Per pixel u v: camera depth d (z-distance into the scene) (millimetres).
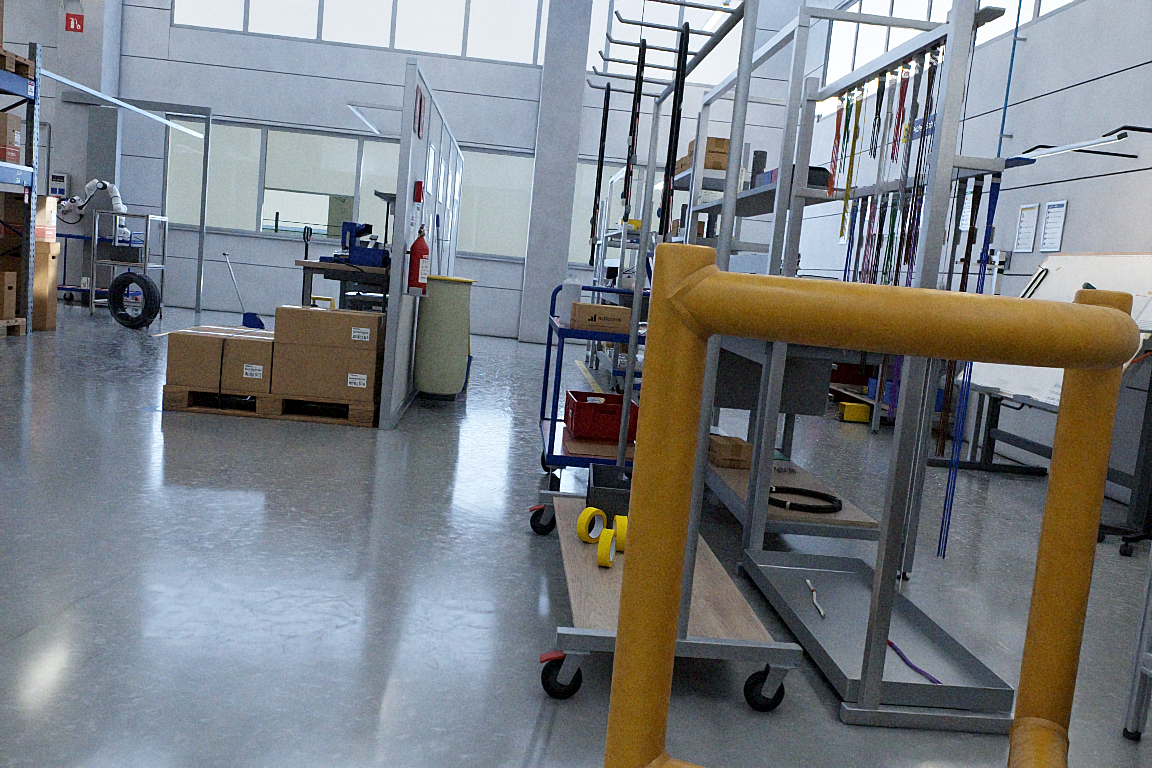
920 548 4223
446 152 8419
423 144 6398
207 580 2986
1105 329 1185
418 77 5758
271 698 2261
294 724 2151
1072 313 1164
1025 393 5483
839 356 3599
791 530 3670
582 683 2510
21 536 3224
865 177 10449
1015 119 7366
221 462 4542
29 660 2333
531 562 3485
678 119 2581
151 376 6936
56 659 2353
